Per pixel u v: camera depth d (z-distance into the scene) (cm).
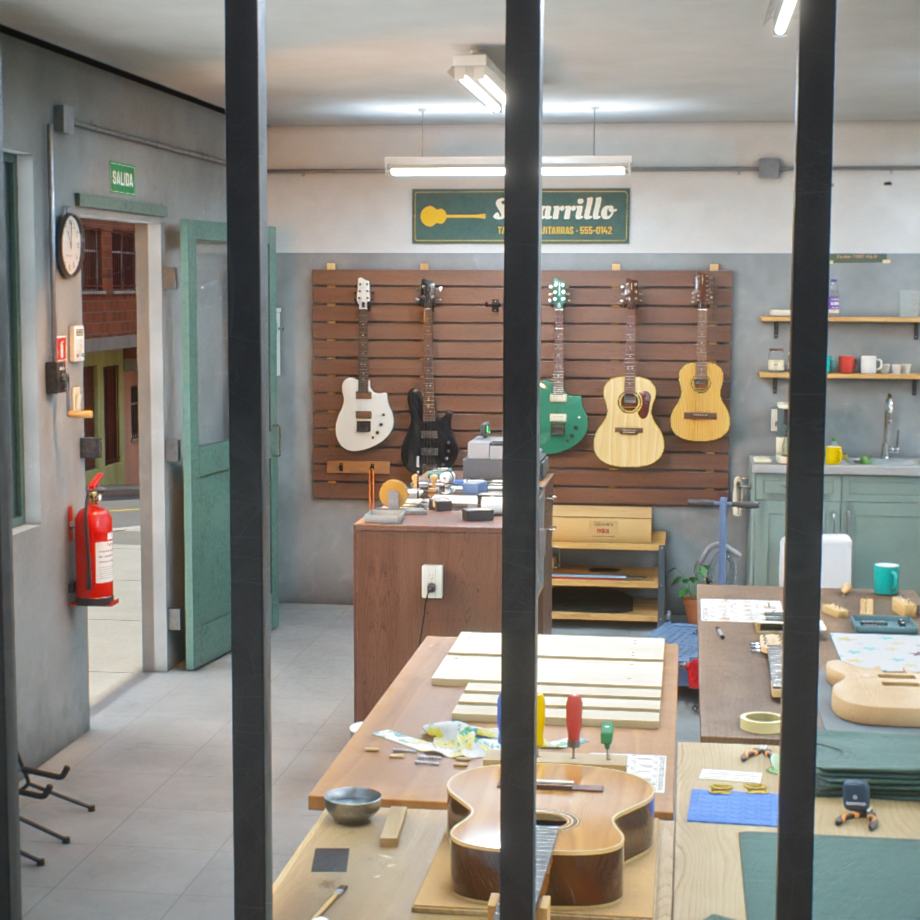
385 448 950.6
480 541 615.3
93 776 629.0
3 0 524.6
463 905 264.5
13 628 62.3
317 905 267.6
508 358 57.8
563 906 262.5
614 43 613.3
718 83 734.1
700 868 285.2
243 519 59.7
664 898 271.2
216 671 799.5
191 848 549.3
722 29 578.7
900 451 914.4
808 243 56.0
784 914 58.5
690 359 920.7
